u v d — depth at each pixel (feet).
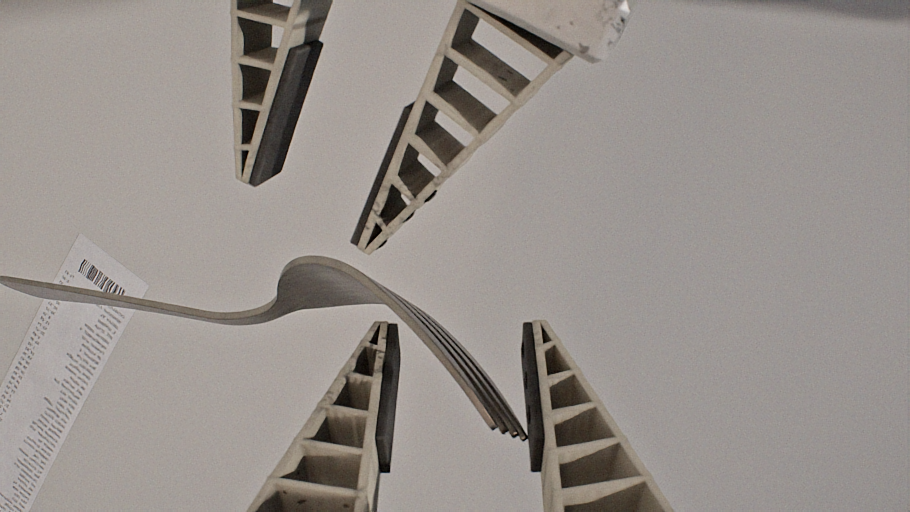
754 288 1.301
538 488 1.325
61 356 1.359
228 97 1.336
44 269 1.359
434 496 1.334
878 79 1.282
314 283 0.527
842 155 1.289
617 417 1.317
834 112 1.288
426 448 1.332
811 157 1.292
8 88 1.357
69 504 1.367
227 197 1.339
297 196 1.334
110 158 1.349
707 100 1.299
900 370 1.291
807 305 1.297
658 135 1.304
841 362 1.296
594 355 1.316
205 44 1.336
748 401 1.306
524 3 0.357
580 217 1.313
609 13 0.345
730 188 1.300
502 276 1.321
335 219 1.332
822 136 1.290
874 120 1.284
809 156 1.292
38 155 1.356
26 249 1.360
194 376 1.349
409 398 1.332
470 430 1.328
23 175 1.358
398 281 1.329
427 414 1.331
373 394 0.435
